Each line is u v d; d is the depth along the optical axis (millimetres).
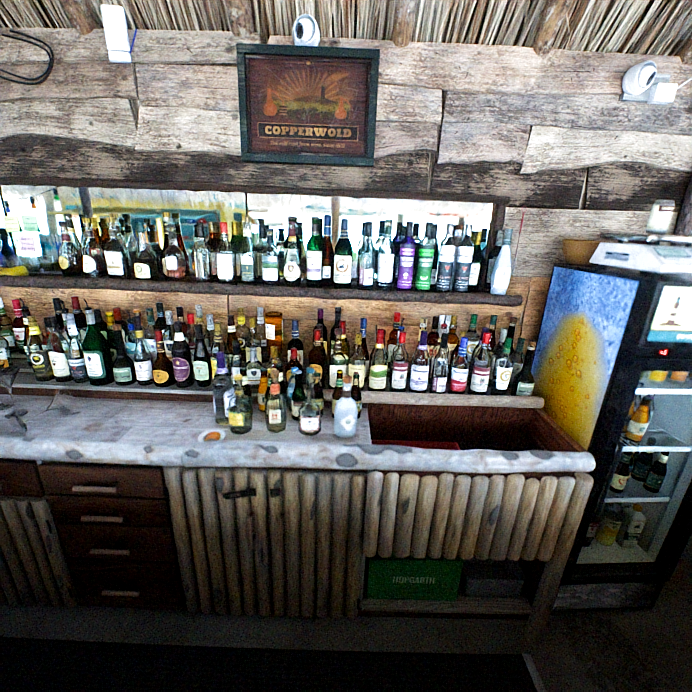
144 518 1434
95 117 1644
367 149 1602
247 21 1502
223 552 1504
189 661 1483
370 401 1669
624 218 1787
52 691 1360
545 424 1593
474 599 1694
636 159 1684
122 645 1528
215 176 1740
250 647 1549
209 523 1422
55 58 1555
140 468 1365
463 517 1370
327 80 1531
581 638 1629
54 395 1709
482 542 1408
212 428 1506
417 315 1942
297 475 1356
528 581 1707
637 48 1669
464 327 1959
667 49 1659
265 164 1722
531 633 1589
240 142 1668
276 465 1299
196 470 1365
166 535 1464
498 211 1731
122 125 1651
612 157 1686
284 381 1810
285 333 1988
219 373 1470
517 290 1907
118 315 1872
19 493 1396
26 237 1783
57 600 1580
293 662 1498
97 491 1328
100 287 1643
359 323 1969
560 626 1679
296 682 1430
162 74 1592
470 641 1605
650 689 1443
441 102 1623
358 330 1984
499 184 1751
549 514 1379
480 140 1665
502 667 1506
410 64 1577
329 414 1657
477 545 1427
